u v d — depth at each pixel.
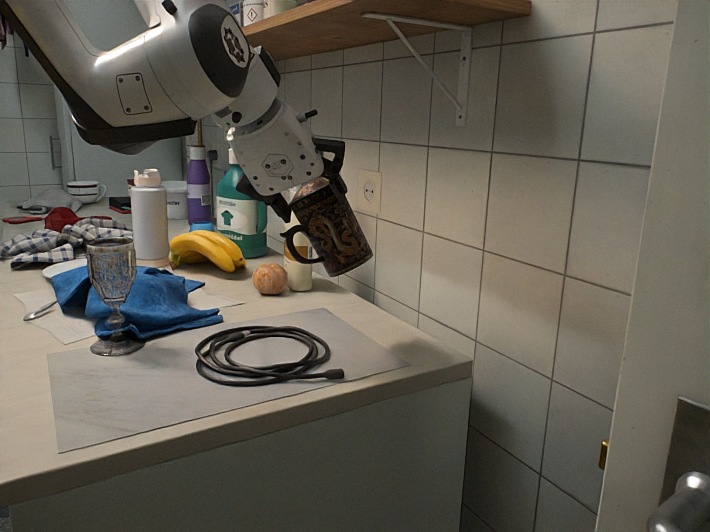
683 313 0.299
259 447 0.654
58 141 2.537
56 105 2.428
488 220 0.829
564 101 0.694
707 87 0.277
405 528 0.816
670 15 0.573
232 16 0.568
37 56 0.500
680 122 0.289
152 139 0.553
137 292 0.899
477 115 0.828
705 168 0.282
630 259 0.638
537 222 0.750
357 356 0.808
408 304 1.030
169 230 1.638
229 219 1.331
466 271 0.882
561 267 0.723
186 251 1.246
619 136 0.635
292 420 0.670
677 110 0.289
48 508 0.543
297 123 0.686
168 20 0.517
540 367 0.770
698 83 0.280
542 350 0.764
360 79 1.098
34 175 2.517
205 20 0.516
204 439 0.615
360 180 1.132
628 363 0.327
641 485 0.329
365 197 1.122
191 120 0.554
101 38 2.118
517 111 0.761
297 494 0.698
